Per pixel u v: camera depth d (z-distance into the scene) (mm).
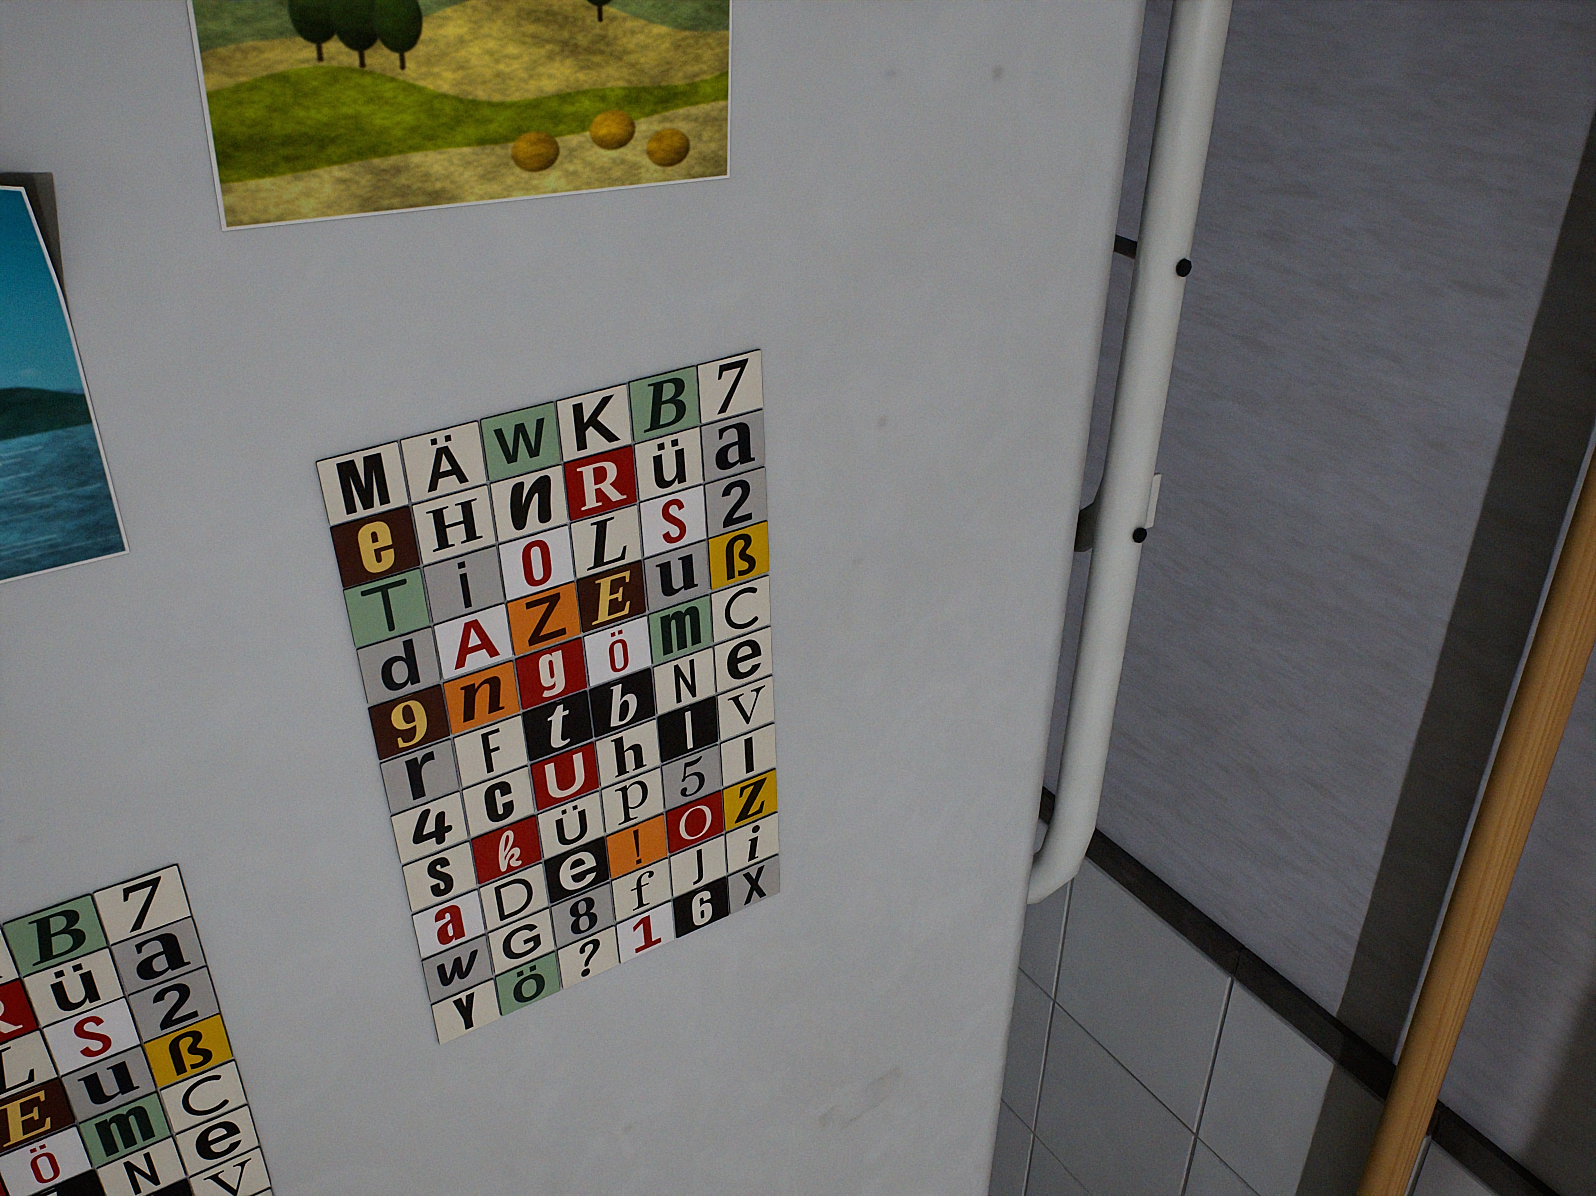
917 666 581
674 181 430
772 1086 650
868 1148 714
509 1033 546
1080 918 1084
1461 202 691
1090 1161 1154
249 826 447
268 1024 484
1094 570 712
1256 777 902
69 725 403
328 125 371
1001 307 522
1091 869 1057
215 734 428
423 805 478
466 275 408
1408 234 720
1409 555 766
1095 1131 1137
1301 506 819
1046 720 645
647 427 461
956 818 638
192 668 415
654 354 452
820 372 491
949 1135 750
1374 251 738
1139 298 642
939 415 528
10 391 357
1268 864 912
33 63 331
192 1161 490
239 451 395
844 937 631
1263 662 873
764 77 432
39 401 362
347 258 388
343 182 379
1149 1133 1077
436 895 497
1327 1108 910
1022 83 484
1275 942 924
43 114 336
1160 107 607
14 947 421
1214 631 902
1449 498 737
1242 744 906
